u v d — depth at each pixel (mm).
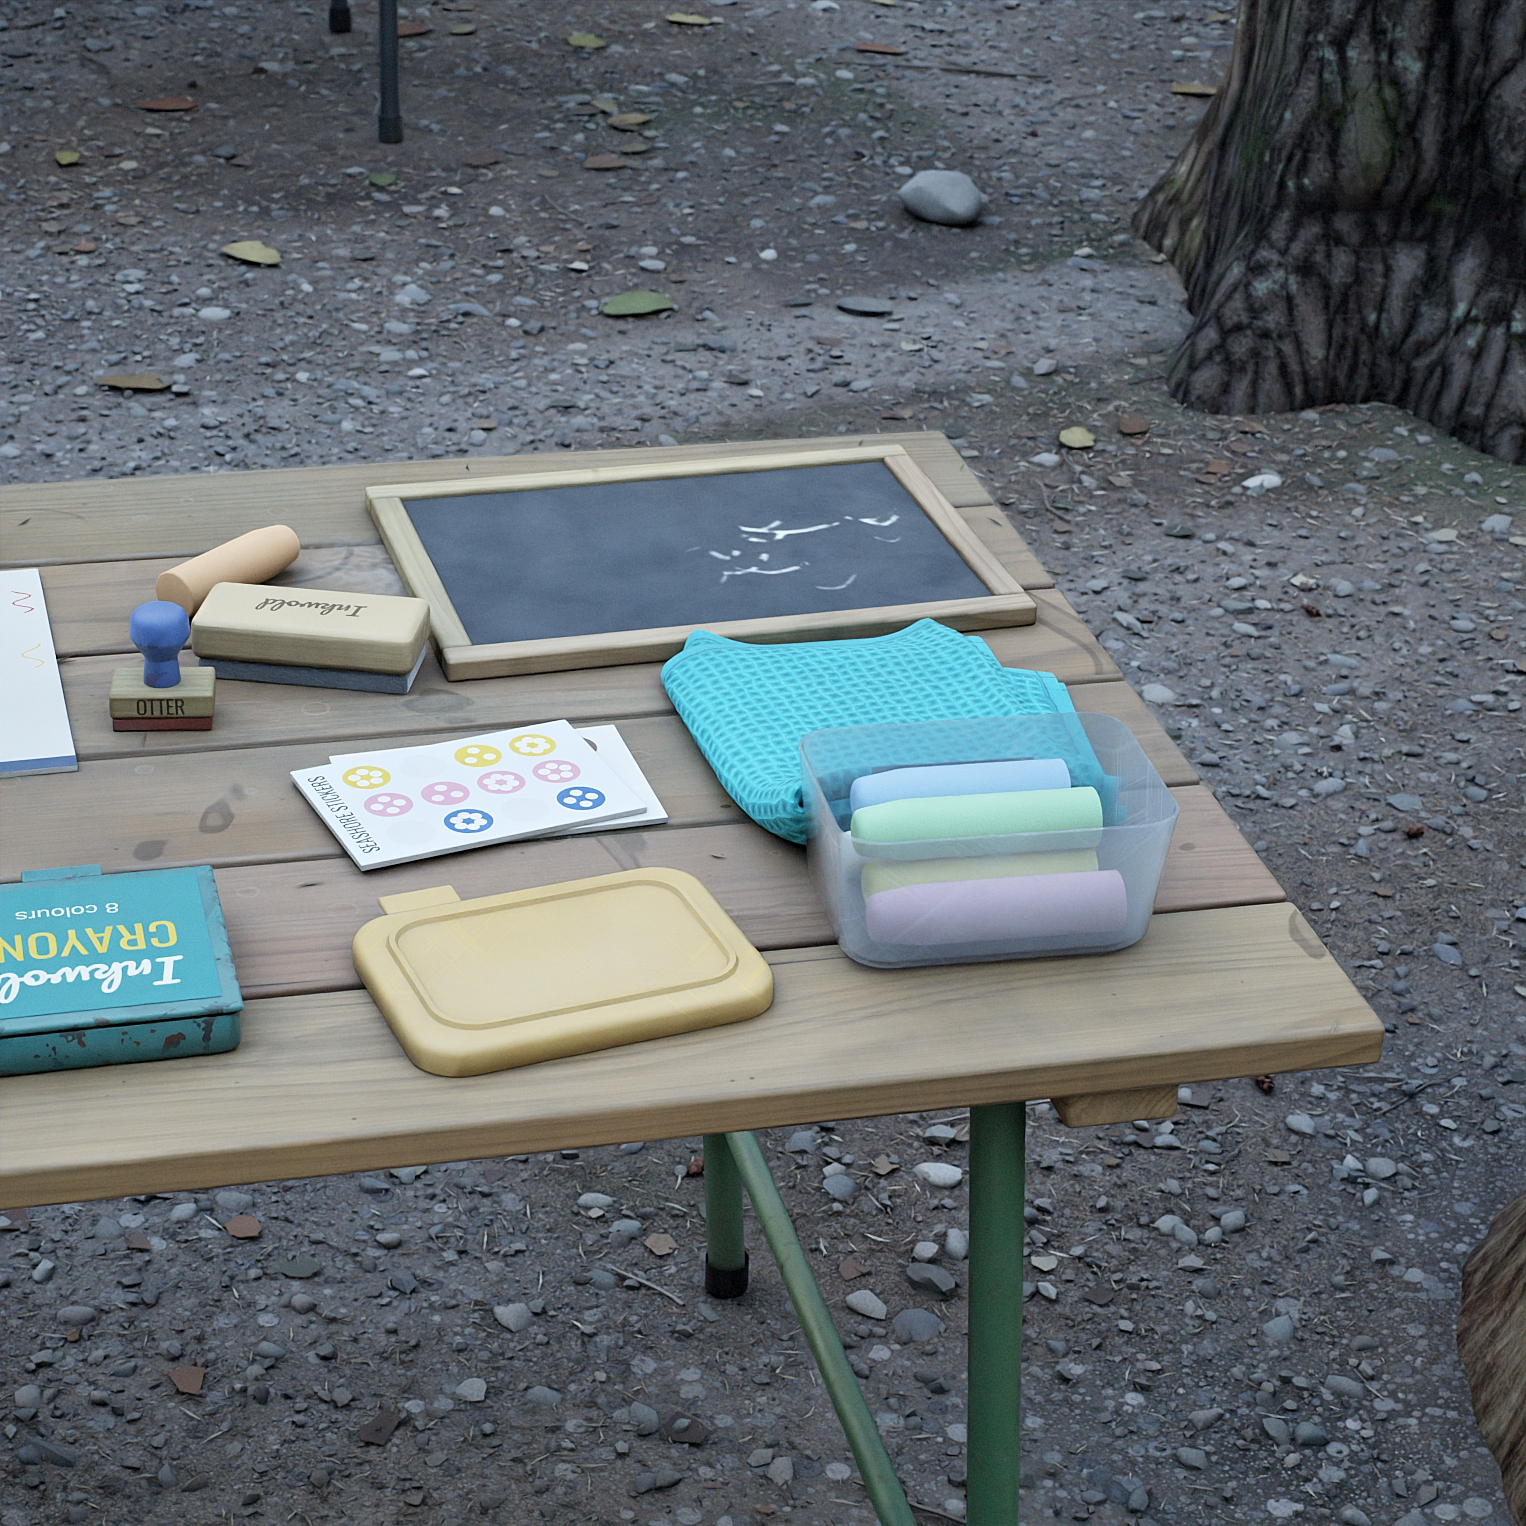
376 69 4114
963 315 3415
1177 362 3247
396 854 1313
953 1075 1202
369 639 1438
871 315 3405
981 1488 1341
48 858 1312
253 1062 1188
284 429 3073
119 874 1261
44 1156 1132
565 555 1568
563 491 1635
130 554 1570
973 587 1553
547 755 1392
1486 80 3103
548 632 1493
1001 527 1636
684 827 1360
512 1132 1167
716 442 3082
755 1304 1922
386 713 1434
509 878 1312
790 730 1393
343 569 1563
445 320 3339
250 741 1407
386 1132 1155
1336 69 3138
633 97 4053
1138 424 3153
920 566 1572
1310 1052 1236
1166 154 3916
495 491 1630
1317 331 3200
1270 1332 1924
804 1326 1674
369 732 1419
